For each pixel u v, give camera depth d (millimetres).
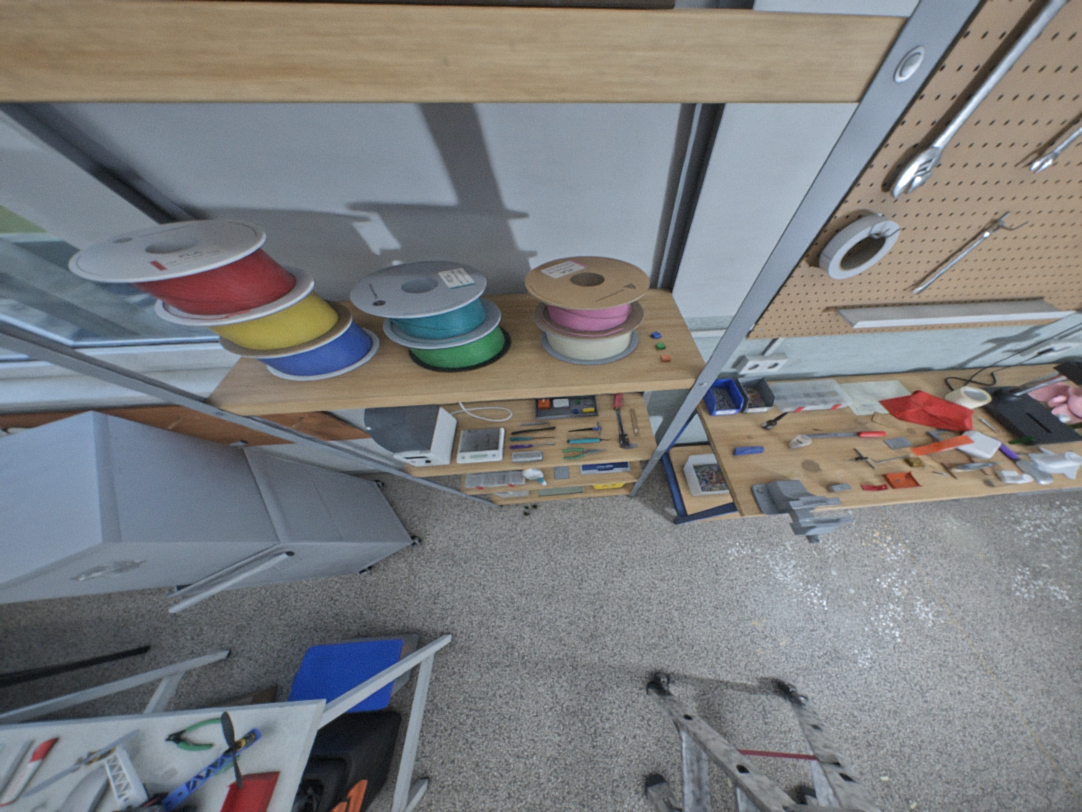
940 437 941
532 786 1087
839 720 1198
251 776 611
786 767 1122
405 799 971
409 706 1206
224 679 1246
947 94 379
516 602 1419
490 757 1127
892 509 1706
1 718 802
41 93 147
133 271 292
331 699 1091
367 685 860
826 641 1347
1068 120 416
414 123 372
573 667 1283
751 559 1543
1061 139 437
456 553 1541
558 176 438
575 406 1029
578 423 991
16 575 535
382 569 1493
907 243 583
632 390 497
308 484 1198
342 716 1168
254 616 1374
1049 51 350
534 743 1150
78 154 355
